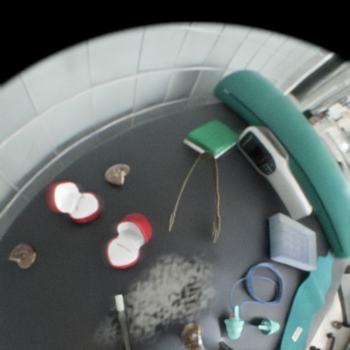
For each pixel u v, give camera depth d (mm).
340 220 248
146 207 181
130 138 133
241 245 243
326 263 323
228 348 152
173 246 209
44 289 159
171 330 234
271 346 311
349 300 1096
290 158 200
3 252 118
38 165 127
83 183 137
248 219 236
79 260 169
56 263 158
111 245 169
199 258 225
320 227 304
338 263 357
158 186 176
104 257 181
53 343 178
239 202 222
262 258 261
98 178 143
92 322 194
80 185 137
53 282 162
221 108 145
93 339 199
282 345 311
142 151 148
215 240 209
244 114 148
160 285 212
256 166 204
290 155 193
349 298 1091
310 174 206
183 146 163
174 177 179
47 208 130
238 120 165
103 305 195
